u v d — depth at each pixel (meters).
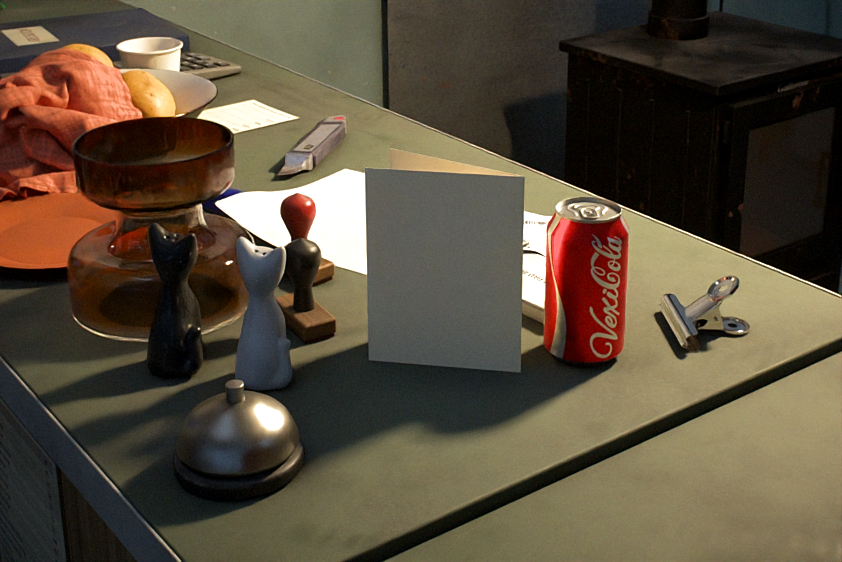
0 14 2.125
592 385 0.937
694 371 0.957
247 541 0.758
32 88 1.320
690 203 2.533
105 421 0.888
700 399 0.919
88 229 1.214
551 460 0.842
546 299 0.963
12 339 1.006
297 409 0.904
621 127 2.651
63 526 1.105
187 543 0.756
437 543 0.773
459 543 0.773
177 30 1.907
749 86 2.448
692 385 0.937
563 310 0.947
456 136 3.010
